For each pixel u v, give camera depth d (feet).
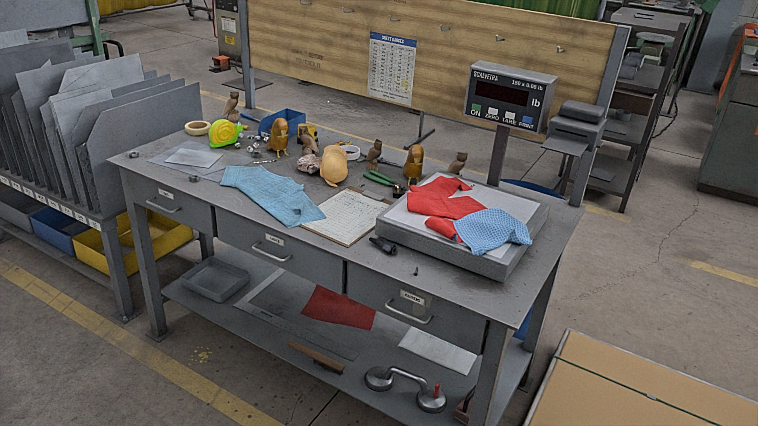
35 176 8.145
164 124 7.940
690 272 10.441
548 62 5.920
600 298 9.604
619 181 12.590
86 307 8.656
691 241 11.404
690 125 17.388
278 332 7.478
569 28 5.671
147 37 22.656
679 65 21.012
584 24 5.582
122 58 8.106
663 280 10.170
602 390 7.138
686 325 9.121
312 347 7.275
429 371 7.033
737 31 19.969
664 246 11.178
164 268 9.618
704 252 11.071
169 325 8.423
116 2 22.750
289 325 7.595
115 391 7.308
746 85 11.917
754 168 12.487
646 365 7.568
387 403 6.562
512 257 5.017
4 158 8.465
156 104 7.712
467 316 4.844
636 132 12.042
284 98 17.358
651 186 13.500
